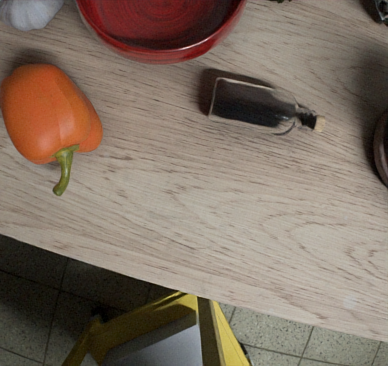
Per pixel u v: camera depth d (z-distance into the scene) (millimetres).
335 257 340
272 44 329
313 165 335
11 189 330
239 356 1036
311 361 1253
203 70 329
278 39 329
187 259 337
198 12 313
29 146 258
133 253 335
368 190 338
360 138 335
